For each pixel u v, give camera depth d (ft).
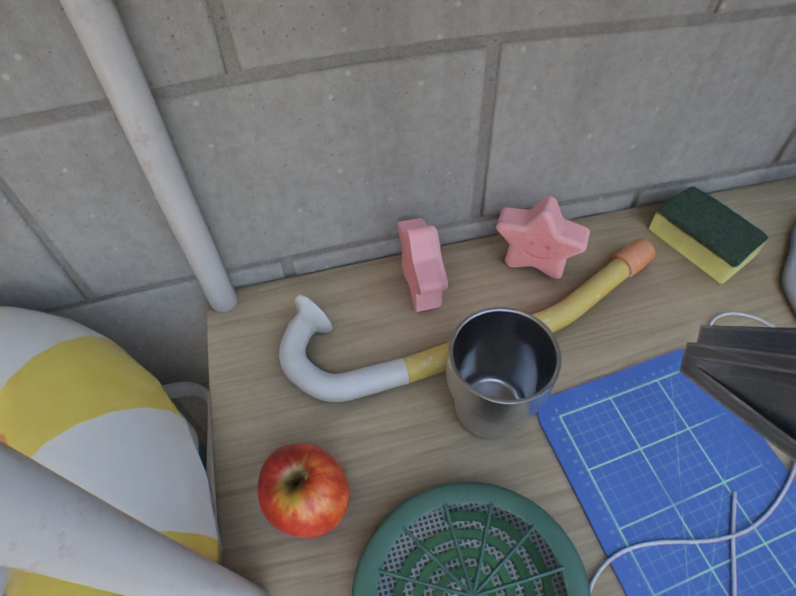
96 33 0.919
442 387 1.473
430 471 1.323
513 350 1.354
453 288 1.691
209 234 1.450
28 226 1.331
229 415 1.432
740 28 1.395
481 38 1.264
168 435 1.137
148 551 0.614
